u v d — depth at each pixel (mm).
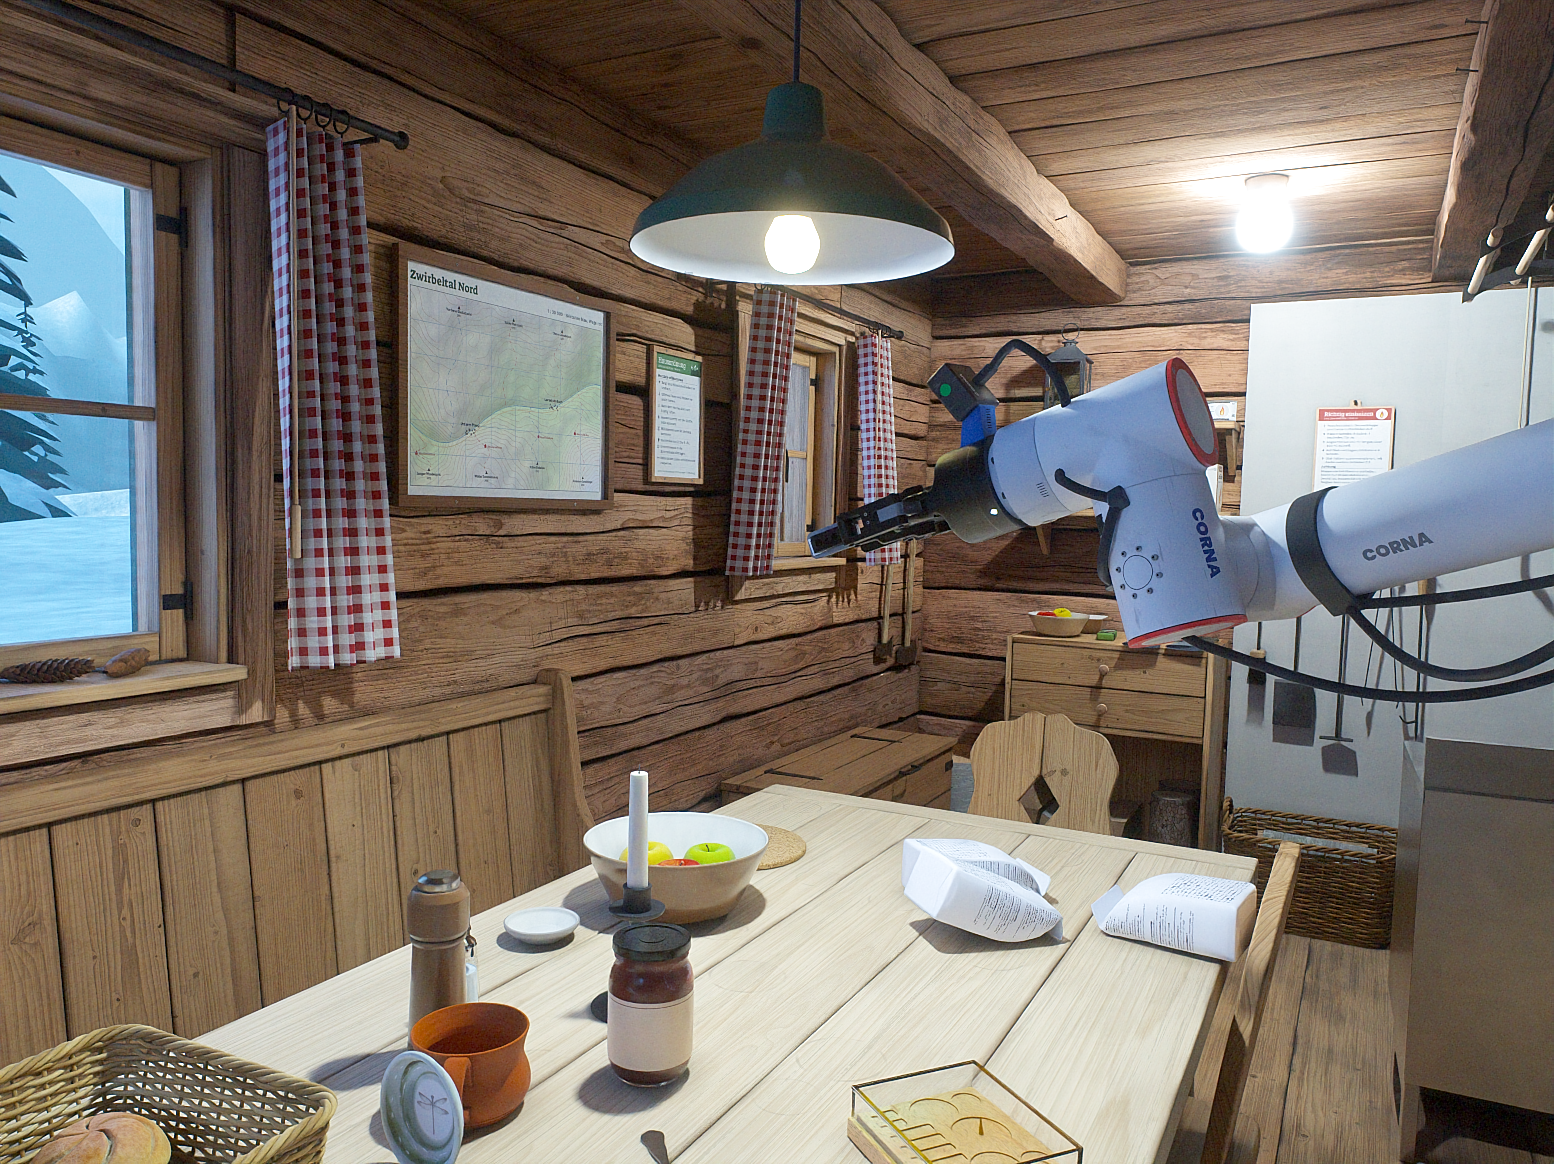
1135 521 757
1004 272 4252
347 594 1744
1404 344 3579
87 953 1521
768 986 1234
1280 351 3748
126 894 1573
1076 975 1283
